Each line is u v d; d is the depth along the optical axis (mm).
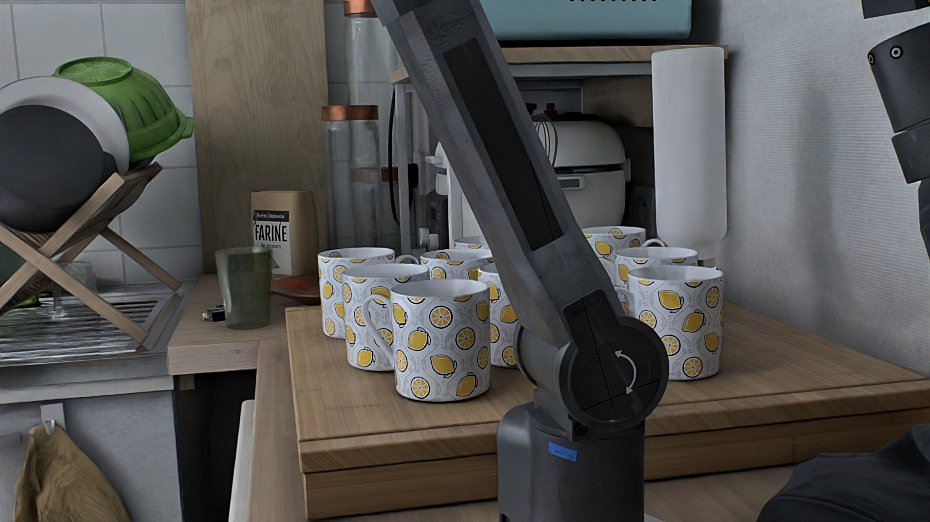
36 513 1217
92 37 1691
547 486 508
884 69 539
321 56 1733
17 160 1200
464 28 449
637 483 509
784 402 701
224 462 1862
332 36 1780
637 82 1416
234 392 1846
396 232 1860
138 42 1709
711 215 946
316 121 1743
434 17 445
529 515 533
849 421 715
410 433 655
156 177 1749
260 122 1722
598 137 1392
